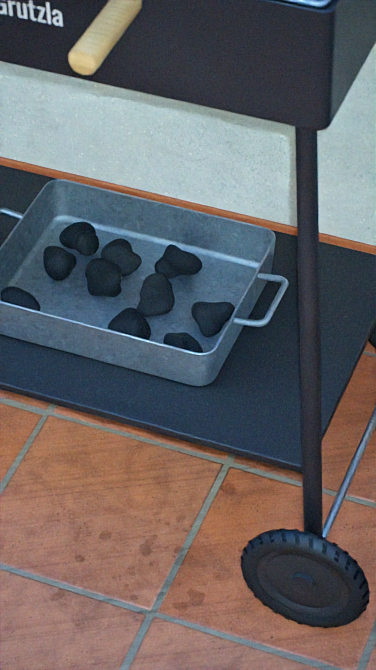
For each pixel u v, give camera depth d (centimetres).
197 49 155.6
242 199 231.5
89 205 215.6
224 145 226.4
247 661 195.6
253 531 209.1
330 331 203.1
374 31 164.4
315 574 192.3
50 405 225.0
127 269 209.2
